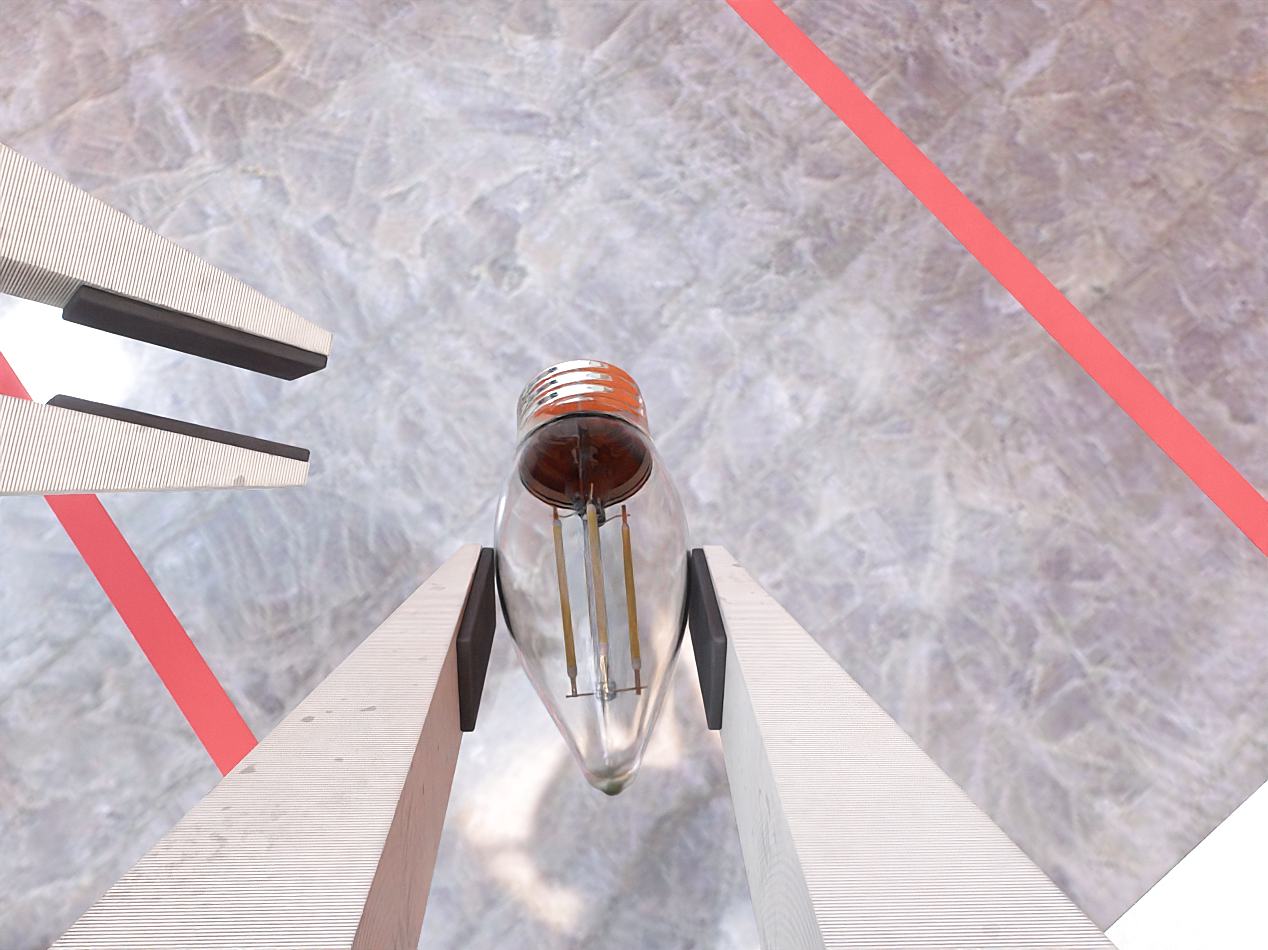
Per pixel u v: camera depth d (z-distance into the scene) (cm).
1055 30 33.3
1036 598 28.2
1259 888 26.0
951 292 30.7
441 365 30.2
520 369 30.2
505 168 32.0
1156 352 30.2
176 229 31.5
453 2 33.8
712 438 29.5
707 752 27.1
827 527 28.8
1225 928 25.8
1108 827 26.5
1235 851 26.3
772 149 32.1
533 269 31.1
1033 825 26.6
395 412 29.8
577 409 16.9
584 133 32.4
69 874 26.4
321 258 31.2
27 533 28.9
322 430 29.7
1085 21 33.4
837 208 31.5
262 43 33.4
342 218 31.6
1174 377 29.9
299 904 7.8
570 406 17.0
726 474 29.2
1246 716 27.3
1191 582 28.3
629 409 17.5
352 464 29.4
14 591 28.5
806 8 33.6
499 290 30.9
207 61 33.2
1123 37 33.2
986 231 31.3
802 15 33.5
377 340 30.5
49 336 30.6
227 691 27.7
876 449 29.4
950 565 28.5
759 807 10.5
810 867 8.4
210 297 12.5
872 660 27.7
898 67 32.9
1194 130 32.2
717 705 13.4
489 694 27.6
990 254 31.1
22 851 26.6
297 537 28.8
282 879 8.1
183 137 32.4
